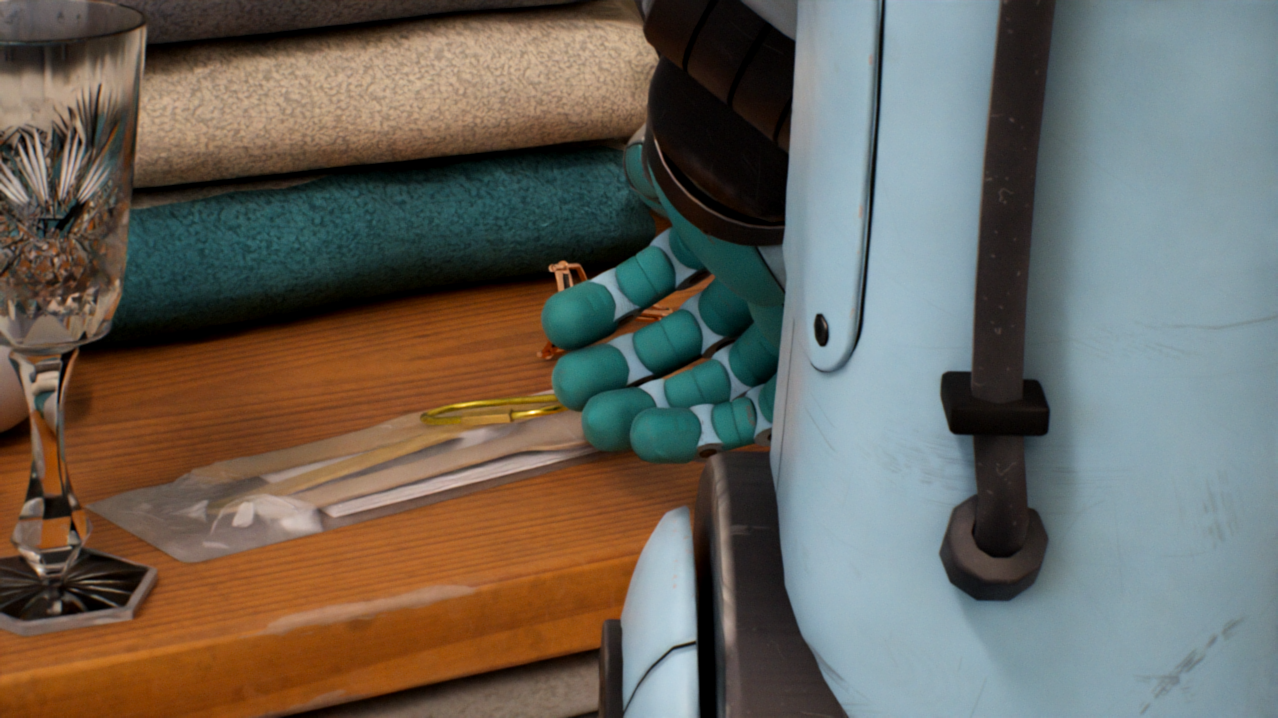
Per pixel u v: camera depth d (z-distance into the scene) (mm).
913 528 347
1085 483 340
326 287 1165
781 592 372
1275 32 319
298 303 1164
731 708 362
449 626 906
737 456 408
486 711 957
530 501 979
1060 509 341
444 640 906
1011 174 317
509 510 970
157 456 1014
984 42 321
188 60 1135
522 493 986
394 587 901
